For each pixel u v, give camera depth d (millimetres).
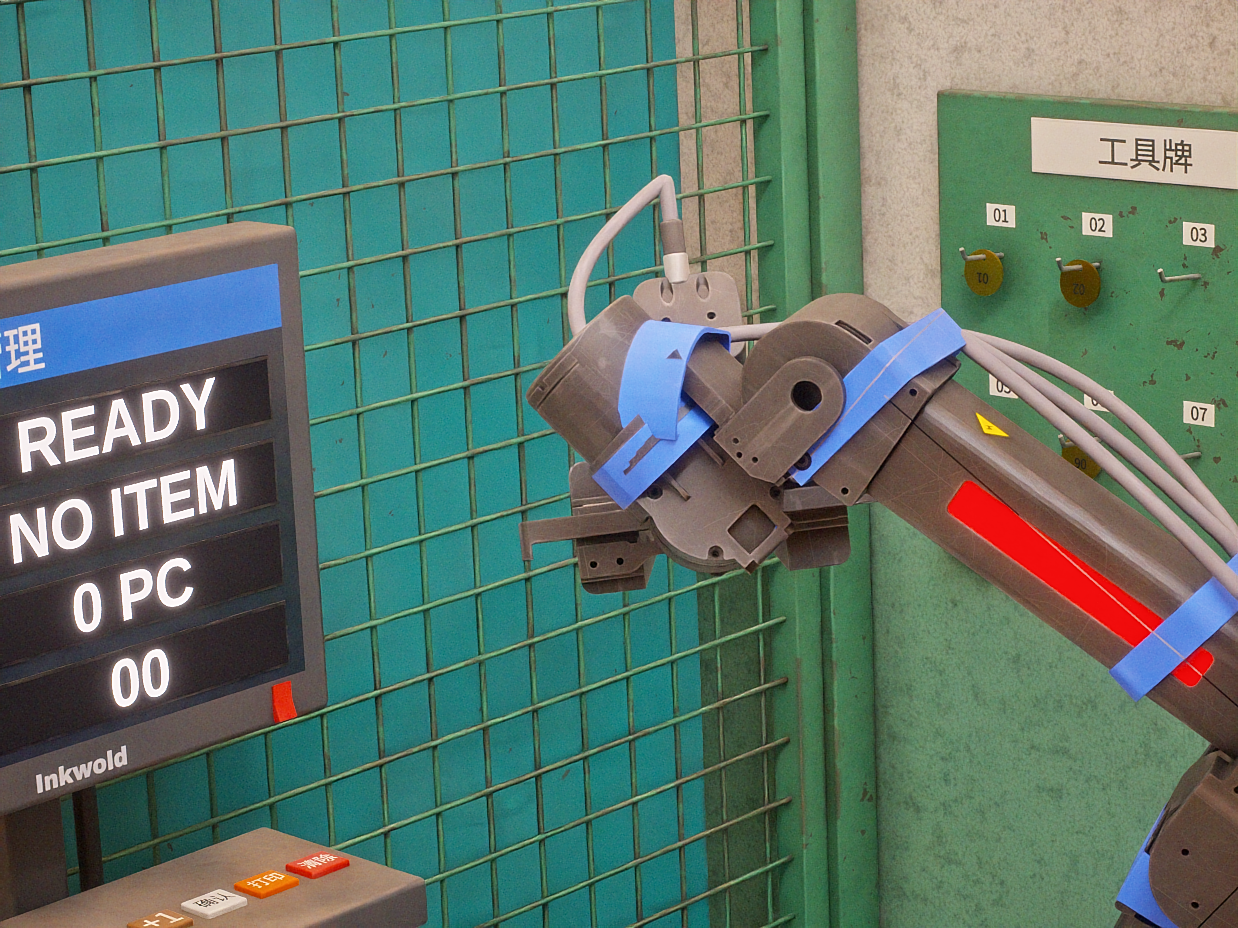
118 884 1869
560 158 2231
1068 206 2290
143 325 1778
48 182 1985
